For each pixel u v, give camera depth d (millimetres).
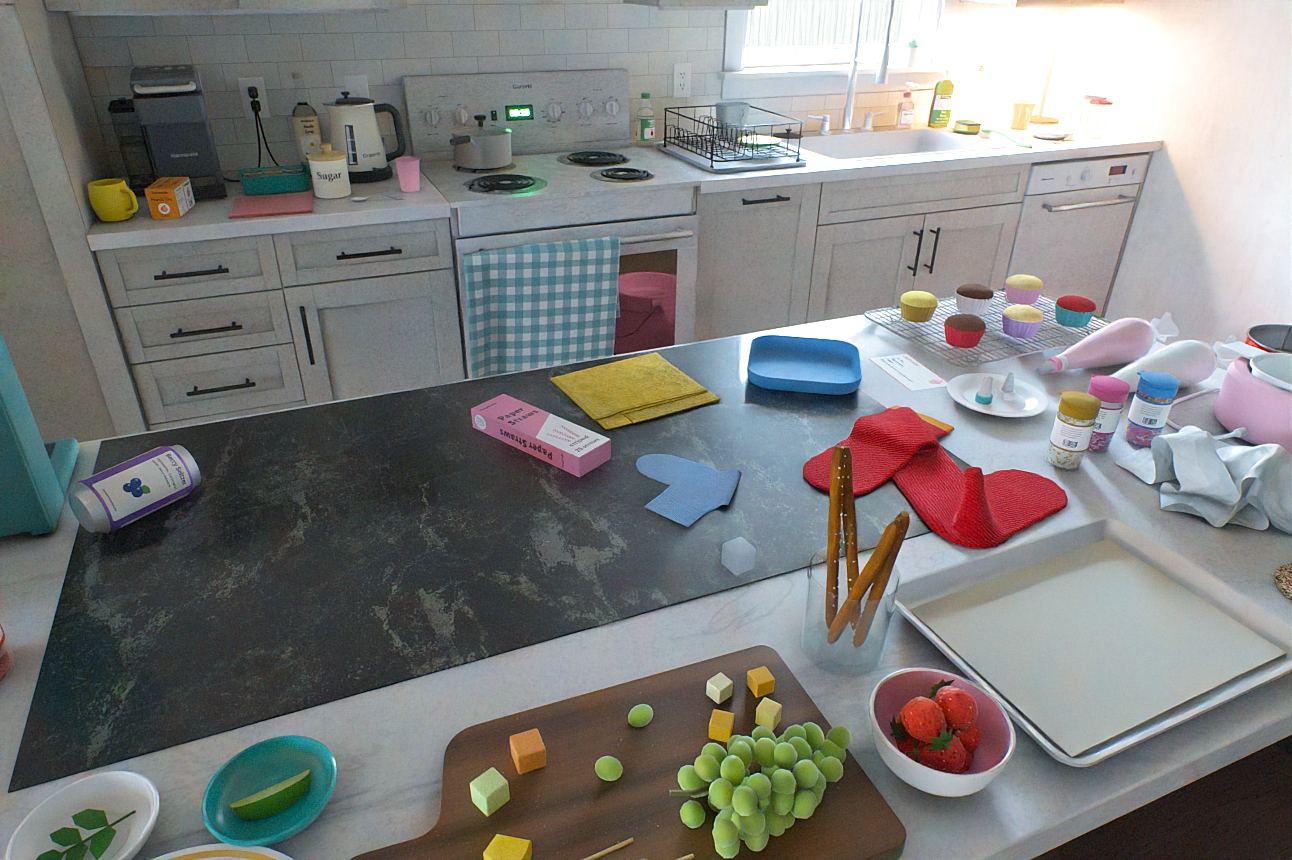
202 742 706
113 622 829
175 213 2110
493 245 2376
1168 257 3316
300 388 2375
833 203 2818
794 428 1192
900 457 1102
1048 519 1006
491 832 617
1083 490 1063
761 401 1264
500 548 941
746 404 1255
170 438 1146
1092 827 682
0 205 1906
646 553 936
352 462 1097
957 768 653
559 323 2486
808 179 2692
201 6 2141
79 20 2292
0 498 910
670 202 2547
